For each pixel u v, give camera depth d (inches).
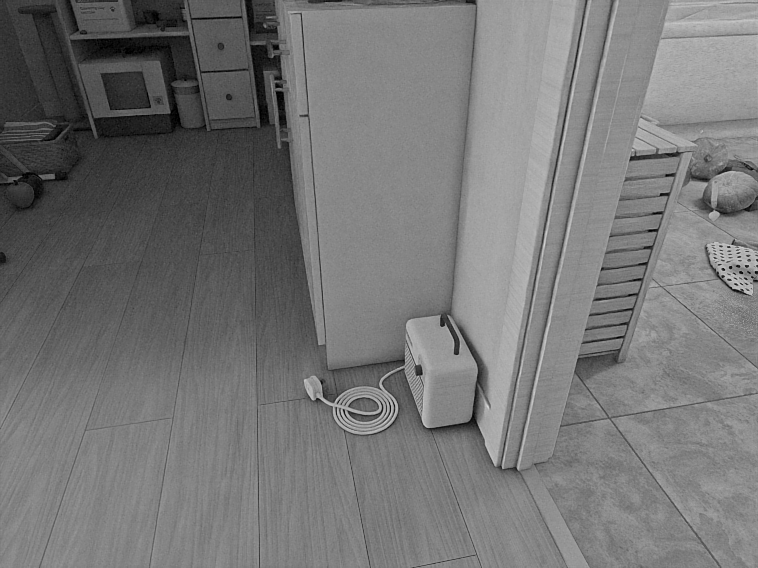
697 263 69.83
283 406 49.26
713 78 102.20
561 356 37.43
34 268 70.26
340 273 47.48
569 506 40.41
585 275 33.84
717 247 72.50
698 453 44.41
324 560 37.08
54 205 86.78
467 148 42.90
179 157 105.15
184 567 36.76
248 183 93.78
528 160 32.79
